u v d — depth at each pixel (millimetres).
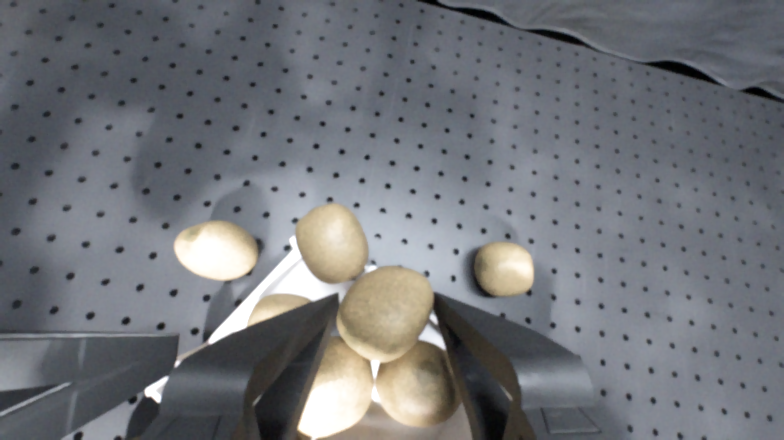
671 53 331
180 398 59
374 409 157
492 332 85
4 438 50
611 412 228
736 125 332
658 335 251
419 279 129
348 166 248
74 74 233
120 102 235
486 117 283
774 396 252
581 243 263
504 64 304
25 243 198
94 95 234
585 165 286
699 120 325
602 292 253
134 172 221
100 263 202
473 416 91
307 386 99
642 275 264
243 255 186
